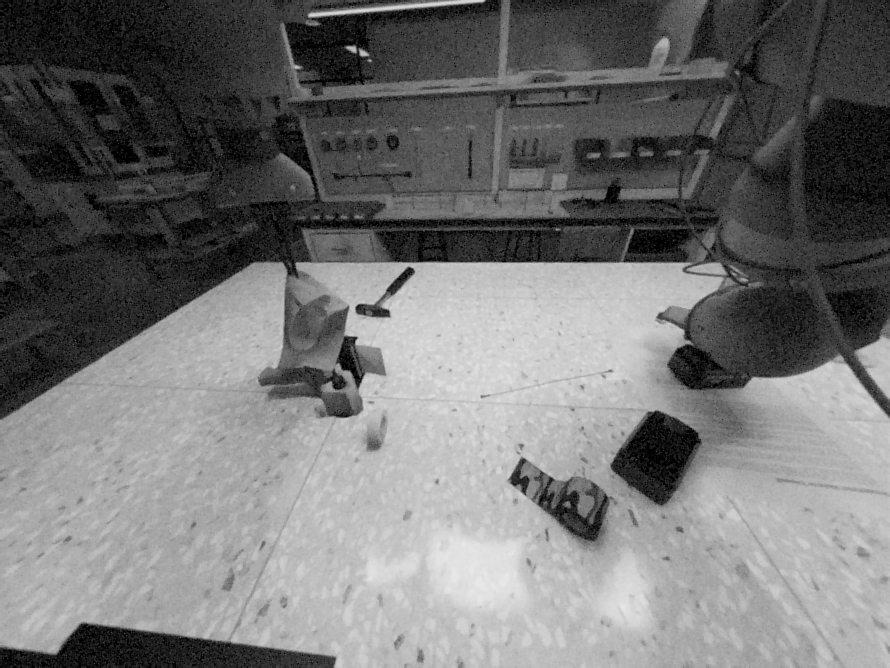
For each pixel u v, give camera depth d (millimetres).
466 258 3155
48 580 350
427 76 3322
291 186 323
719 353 389
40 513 414
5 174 4942
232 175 294
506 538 368
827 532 361
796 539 356
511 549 359
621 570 338
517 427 502
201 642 284
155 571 353
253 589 336
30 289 1786
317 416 537
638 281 933
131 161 3731
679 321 564
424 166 1781
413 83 1554
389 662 286
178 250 3017
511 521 384
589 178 1730
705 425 492
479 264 1094
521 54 3135
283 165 308
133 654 279
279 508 408
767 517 377
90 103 3323
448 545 364
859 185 208
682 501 396
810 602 310
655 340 683
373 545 367
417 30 3106
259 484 437
